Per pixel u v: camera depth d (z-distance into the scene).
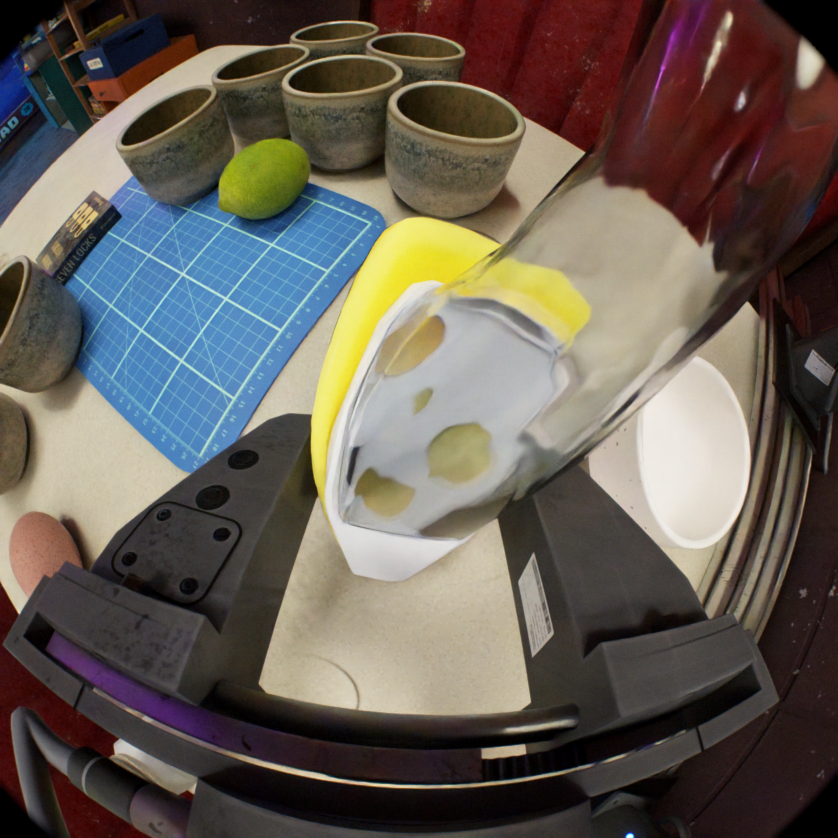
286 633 0.172
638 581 0.058
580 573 0.060
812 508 0.220
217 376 0.191
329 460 0.077
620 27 0.237
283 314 0.202
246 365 0.194
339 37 0.203
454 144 0.149
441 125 0.199
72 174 0.217
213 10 0.486
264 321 0.200
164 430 0.182
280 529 0.074
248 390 0.192
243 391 0.191
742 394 0.235
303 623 0.174
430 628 0.180
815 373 0.178
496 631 0.183
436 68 0.177
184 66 0.271
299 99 0.151
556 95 0.460
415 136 0.151
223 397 0.190
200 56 0.279
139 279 0.197
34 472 0.164
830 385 0.164
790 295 0.380
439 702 0.171
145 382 0.186
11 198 0.983
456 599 0.185
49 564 0.119
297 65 0.160
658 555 0.064
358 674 0.171
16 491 0.158
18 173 1.033
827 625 0.122
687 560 0.202
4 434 0.131
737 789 0.082
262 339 0.198
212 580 0.051
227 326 0.197
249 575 0.056
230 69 0.165
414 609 0.182
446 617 0.182
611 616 0.051
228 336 0.196
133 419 0.181
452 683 0.175
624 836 0.085
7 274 0.111
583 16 0.253
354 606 0.179
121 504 0.173
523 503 0.086
